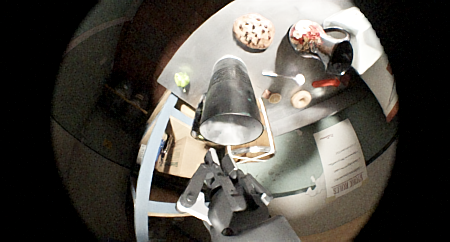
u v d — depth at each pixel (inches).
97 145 24.48
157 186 27.63
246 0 4.16
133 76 41.56
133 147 44.52
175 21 23.49
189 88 12.52
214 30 6.75
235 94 5.26
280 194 12.06
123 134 41.22
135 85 47.22
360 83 6.31
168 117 13.77
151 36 26.28
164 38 28.70
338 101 10.15
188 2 17.66
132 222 10.77
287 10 4.11
